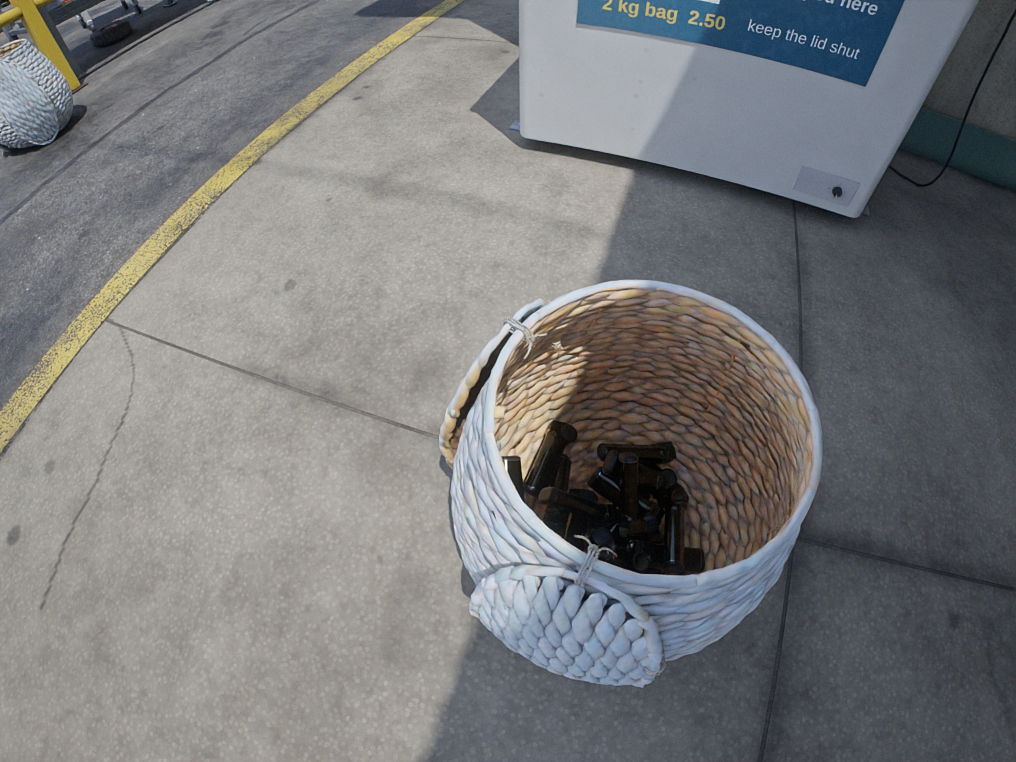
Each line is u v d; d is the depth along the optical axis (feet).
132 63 6.251
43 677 1.770
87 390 2.729
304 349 2.906
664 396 2.336
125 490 2.362
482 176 3.858
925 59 2.395
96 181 4.191
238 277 3.267
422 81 4.939
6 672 1.752
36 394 2.713
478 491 1.390
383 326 3.000
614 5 2.838
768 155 3.369
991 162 4.133
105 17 8.549
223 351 2.902
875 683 1.863
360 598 2.129
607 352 2.177
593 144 3.817
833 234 3.572
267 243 3.461
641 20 2.869
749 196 3.791
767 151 3.346
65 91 4.795
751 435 2.000
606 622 1.141
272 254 3.389
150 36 7.042
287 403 2.697
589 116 3.616
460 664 1.983
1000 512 2.289
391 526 2.327
